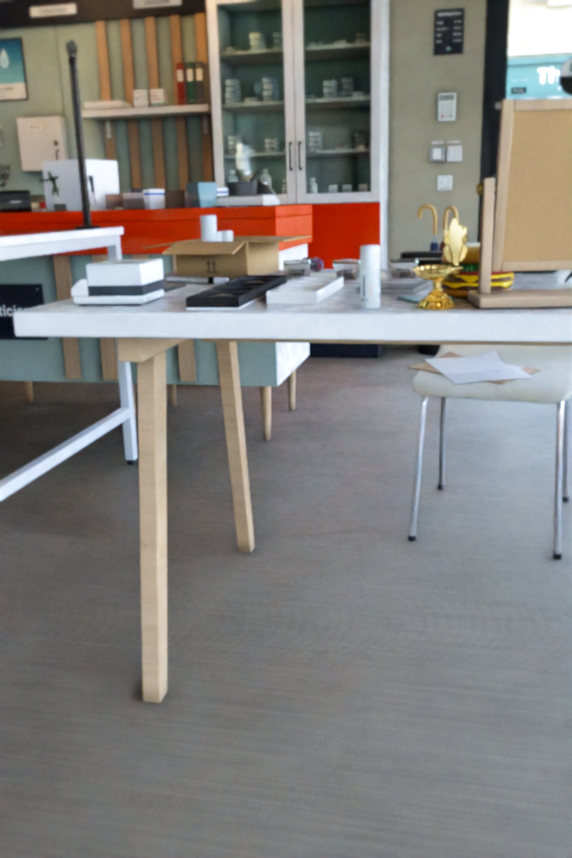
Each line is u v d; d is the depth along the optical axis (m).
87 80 4.997
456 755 1.352
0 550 2.212
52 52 4.995
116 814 1.241
